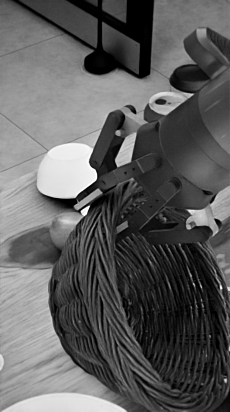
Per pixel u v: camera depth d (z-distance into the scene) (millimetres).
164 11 3493
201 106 613
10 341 968
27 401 882
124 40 3054
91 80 3088
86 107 2957
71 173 1111
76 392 916
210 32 640
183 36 3341
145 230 709
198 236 677
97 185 718
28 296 1021
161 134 640
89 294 680
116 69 3148
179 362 880
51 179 1119
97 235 694
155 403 698
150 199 682
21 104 2964
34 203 1150
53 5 3313
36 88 3042
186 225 679
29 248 1083
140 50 3009
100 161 701
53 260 1067
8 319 993
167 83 3082
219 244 1089
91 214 720
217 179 632
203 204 666
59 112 2931
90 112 2934
